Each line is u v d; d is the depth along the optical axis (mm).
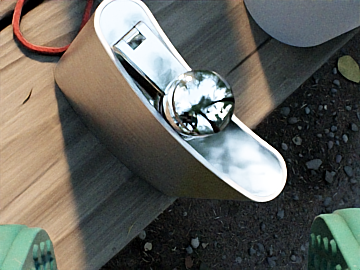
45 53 277
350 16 273
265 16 310
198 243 1116
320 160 1235
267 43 323
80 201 277
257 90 317
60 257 270
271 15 305
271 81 321
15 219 265
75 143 279
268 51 322
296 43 322
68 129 279
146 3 301
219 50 312
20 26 277
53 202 272
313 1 273
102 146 284
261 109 316
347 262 85
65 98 280
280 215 1180
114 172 284
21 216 267
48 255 106
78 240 274
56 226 271
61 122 278
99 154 283
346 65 1284
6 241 94
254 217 1162
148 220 288
